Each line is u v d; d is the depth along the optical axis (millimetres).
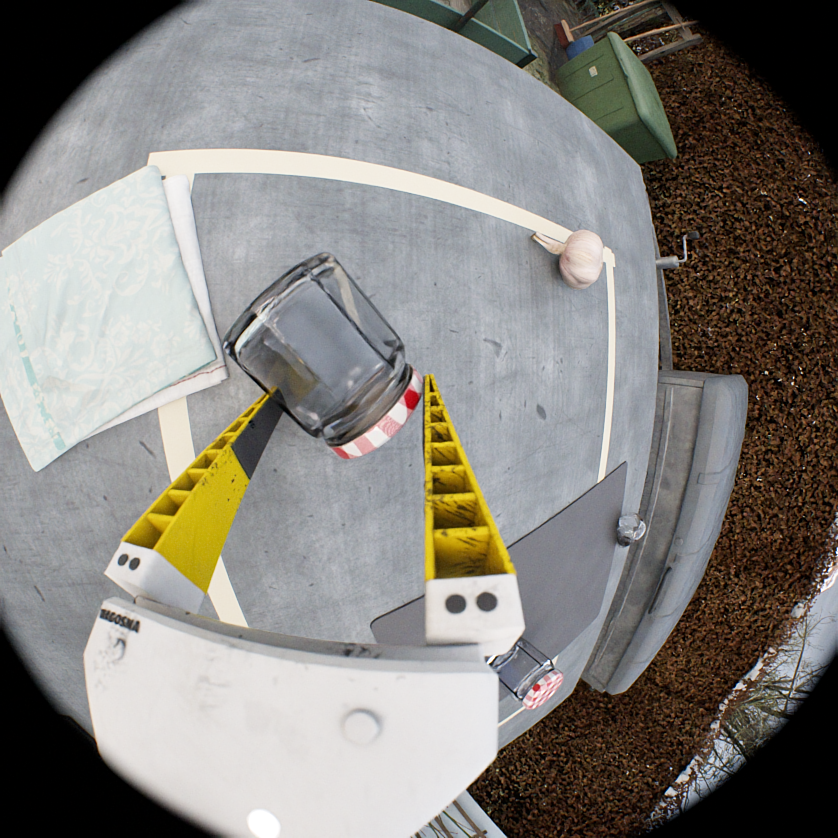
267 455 168
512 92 212
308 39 117
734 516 1373
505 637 55
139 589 55
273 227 148
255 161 132
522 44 506
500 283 235
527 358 261
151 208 102
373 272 183
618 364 351
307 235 158
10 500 76
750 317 1197
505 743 471
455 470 90
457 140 194
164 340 122
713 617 1515
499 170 218
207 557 84
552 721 1551
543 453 292
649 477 853
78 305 92
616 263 327
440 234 201
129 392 116
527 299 252
